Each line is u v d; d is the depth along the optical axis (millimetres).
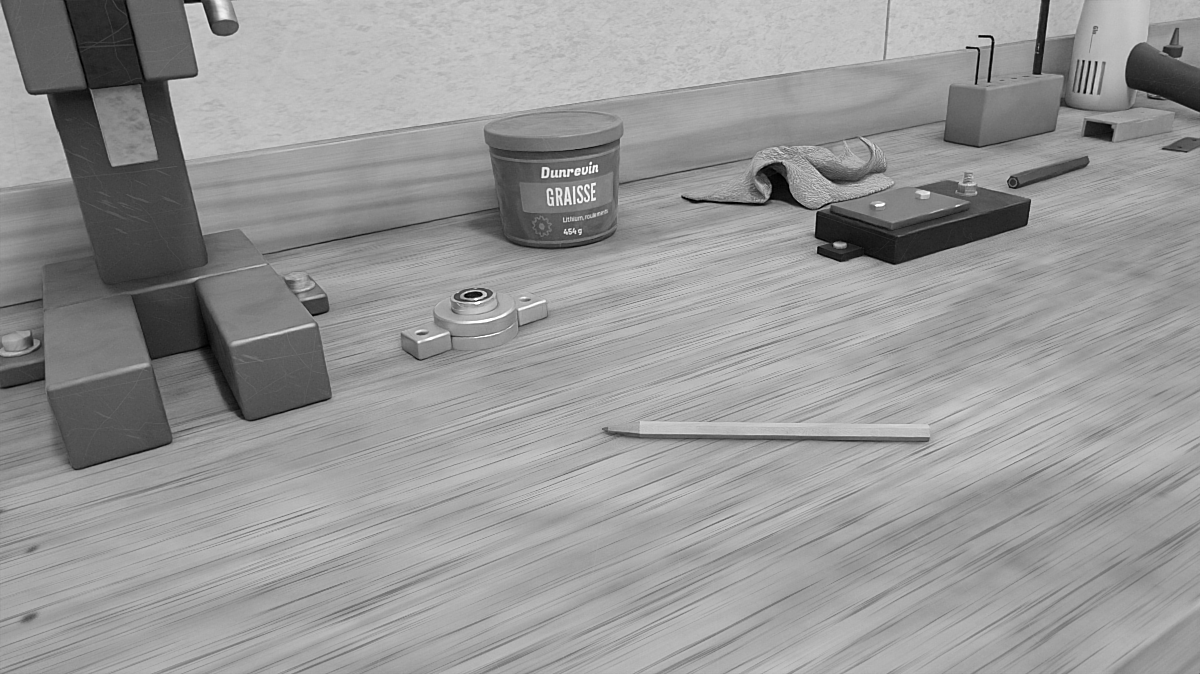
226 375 475
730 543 338
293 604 316
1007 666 274
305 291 573
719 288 584
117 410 407
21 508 380
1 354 498
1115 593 302
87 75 386
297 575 331
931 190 700
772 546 335
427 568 332
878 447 396
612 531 348
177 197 513
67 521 370
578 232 671
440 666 286
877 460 386
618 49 839
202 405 463
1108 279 568
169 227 516
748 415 427
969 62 1048
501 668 284
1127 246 625
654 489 373
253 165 667
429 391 466
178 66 403
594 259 649
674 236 691
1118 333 493
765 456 393
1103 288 555
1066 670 272
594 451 403
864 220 629
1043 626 289
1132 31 1035
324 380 455
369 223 730
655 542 340
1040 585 308
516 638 296
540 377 475
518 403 449
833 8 960
